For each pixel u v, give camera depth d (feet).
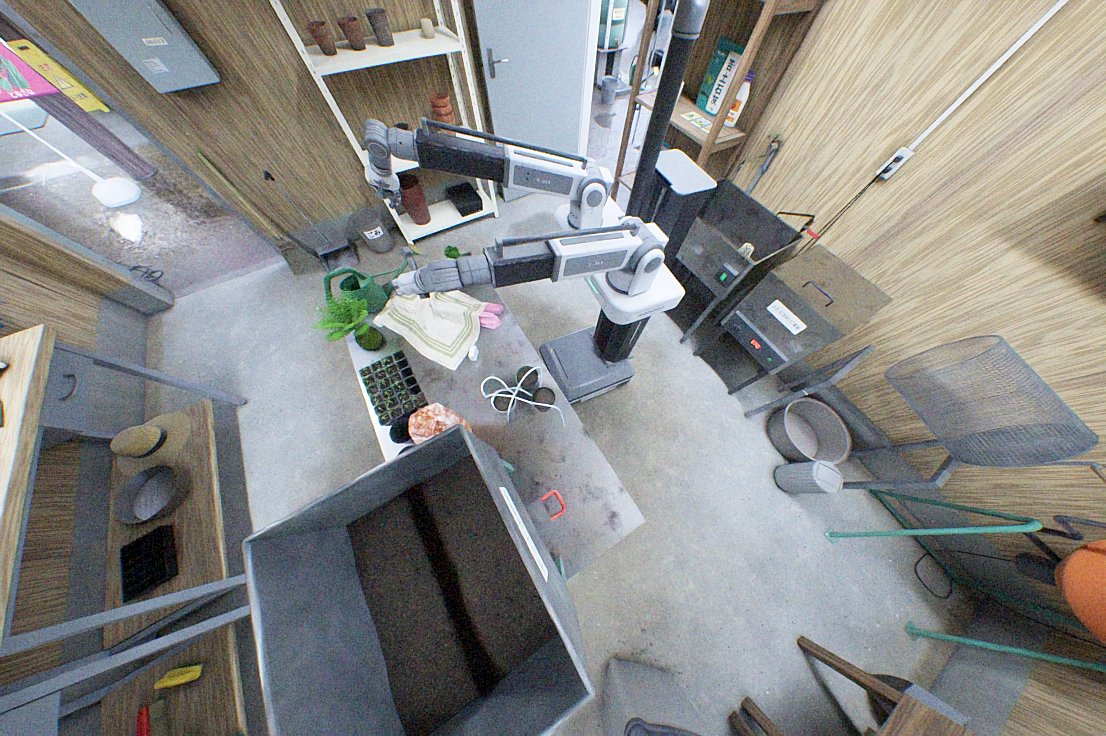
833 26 3.363
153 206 8.350
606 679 4.124
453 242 8.061
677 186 2.414
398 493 1.641
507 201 8.925
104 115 10.647
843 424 5.459
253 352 6.299
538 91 6.883
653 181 2.585
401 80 5.809
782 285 4.066
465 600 1.465
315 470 5.274
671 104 1.909
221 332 6.493
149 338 6.341
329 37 4.465
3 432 2.731
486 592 1.484
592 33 6.602
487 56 5.810
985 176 2.967
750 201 5.083
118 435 4.412
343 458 5.393
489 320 3.549
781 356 4.580
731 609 4.606
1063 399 3.194
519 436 3.124
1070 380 3.085
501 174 2.534
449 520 1.634
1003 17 2.473
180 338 6.379
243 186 5.795
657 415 6.044
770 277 4.191
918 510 5.196
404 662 1.343
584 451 3.083
